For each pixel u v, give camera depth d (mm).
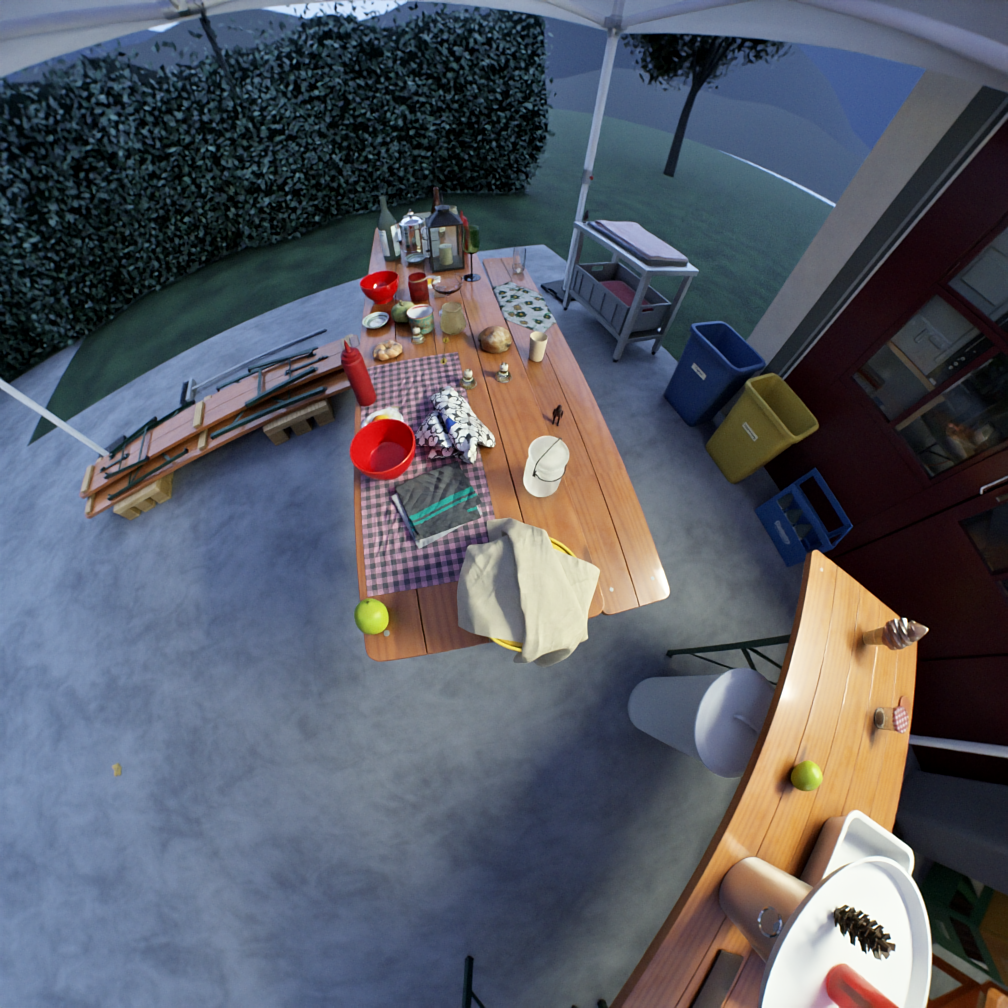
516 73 2222
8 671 900
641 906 829
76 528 1353
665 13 612
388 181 3187
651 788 1074
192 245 2588
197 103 1476
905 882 207
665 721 892
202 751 986
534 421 849
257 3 440
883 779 456
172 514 1464
